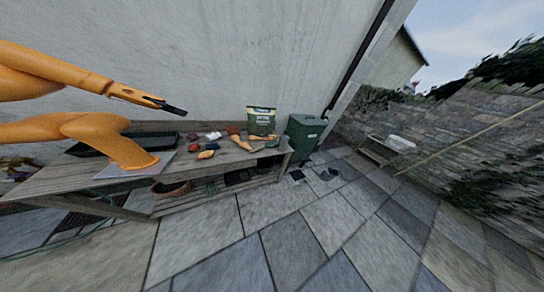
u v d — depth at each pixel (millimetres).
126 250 769
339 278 883
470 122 1641
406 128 2236
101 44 463
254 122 919
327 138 3162
